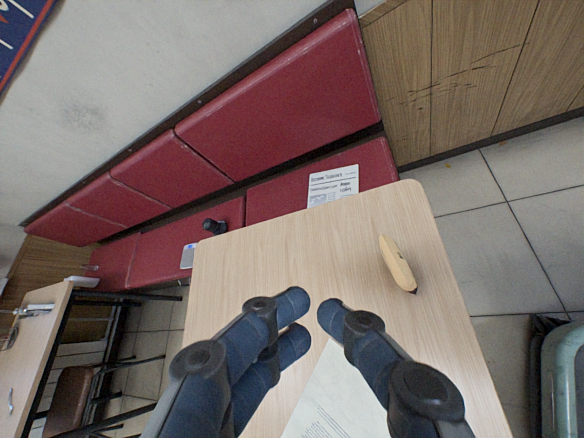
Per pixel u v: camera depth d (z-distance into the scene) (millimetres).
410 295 406
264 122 800
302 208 936
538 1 588
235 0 558
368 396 386
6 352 1332
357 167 866
